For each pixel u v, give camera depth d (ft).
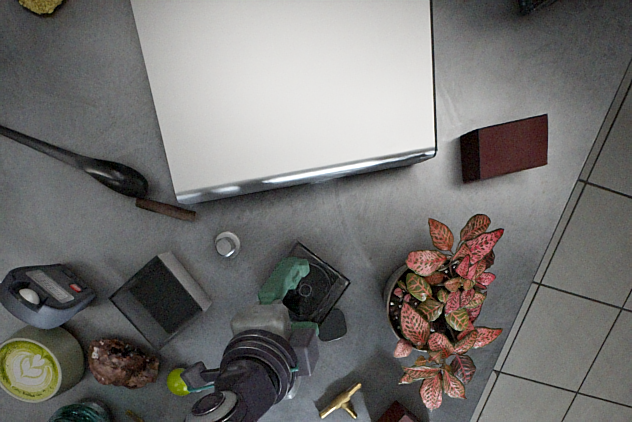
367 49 1.483
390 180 1.859
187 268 1.969
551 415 5.510
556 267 4.858
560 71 1.732
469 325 1.744
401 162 1.627
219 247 1.740
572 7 1.659
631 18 1.675
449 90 1.747
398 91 1.528
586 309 5.035
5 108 1.737
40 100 1.730
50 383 1.917
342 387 2.189
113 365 1.945
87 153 1.799
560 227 4.709
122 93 1.727
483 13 1.660
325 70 1.501
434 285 1.773
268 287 1.448
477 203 1.898
